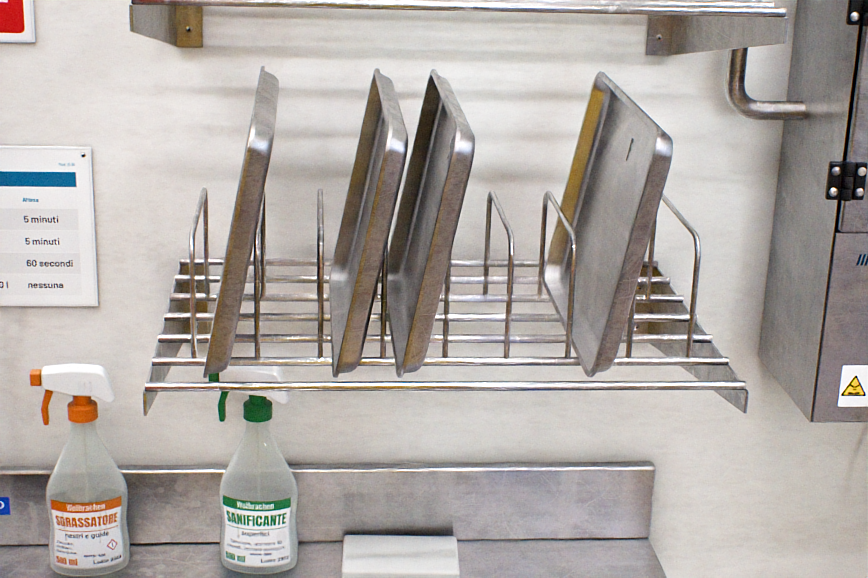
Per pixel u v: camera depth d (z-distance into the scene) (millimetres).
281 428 1789
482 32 1653
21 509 1774
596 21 1659
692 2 1300
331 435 1798
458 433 1810
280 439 1794
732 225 1751
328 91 1660
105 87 1639
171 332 1578
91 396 1756
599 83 1586
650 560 1805
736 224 1751
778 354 1729
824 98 1578
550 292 1606
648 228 1336
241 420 1782
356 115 1672
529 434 1818
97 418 1766
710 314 1786
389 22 1641
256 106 1345
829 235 1561
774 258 1746
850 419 1621
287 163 1684
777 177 1736
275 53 1642
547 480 1819
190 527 1800
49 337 1728
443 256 1329
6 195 1665
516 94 1679
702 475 1856
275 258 1700
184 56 1635
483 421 1808
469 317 1538
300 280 1639
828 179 1511
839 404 1613
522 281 1661
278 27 1633
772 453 1854
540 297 1603
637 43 1671
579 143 1610
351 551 1775
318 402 1782
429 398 1792
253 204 1299
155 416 1771
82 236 1687
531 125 1692
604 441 1830
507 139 1695
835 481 1874
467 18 1646
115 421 1769
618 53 1673
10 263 1691
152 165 1672
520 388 1365
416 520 1822
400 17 1640
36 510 1776
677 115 1702
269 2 1233
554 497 1827
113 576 1729
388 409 1792
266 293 1582
